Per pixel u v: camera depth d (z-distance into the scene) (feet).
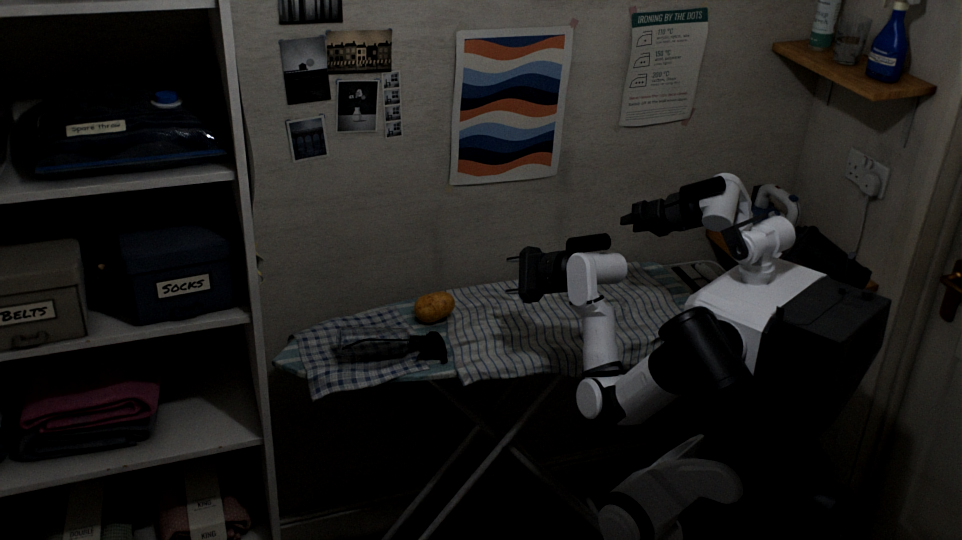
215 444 6.893
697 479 6.354
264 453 7.127
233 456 8.100
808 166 8.821
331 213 7.630
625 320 7.779
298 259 7.736
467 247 8.209
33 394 6.765
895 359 8.237
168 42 6.603
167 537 7.304
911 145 7.603
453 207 7.969
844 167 8.364
